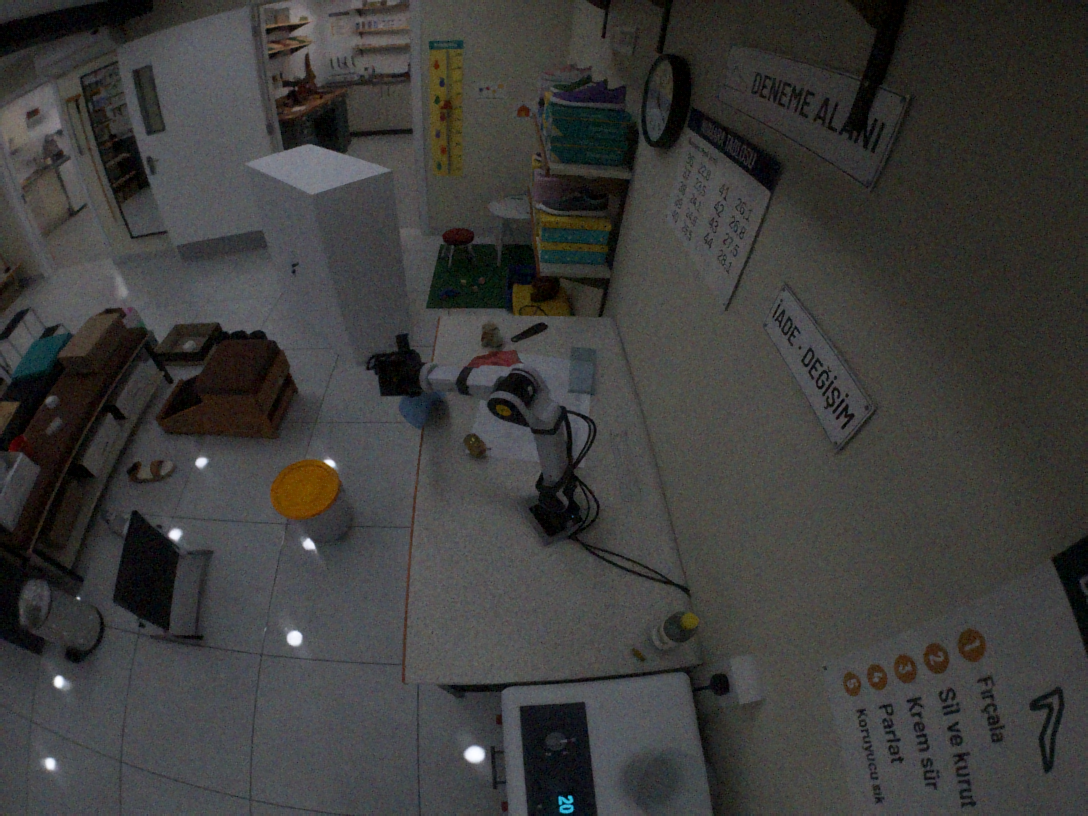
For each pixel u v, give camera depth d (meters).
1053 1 0.115
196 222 2.930
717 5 0.656
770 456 0.672
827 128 0.463
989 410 0.303
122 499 1.724
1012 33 0.174
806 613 0.551
